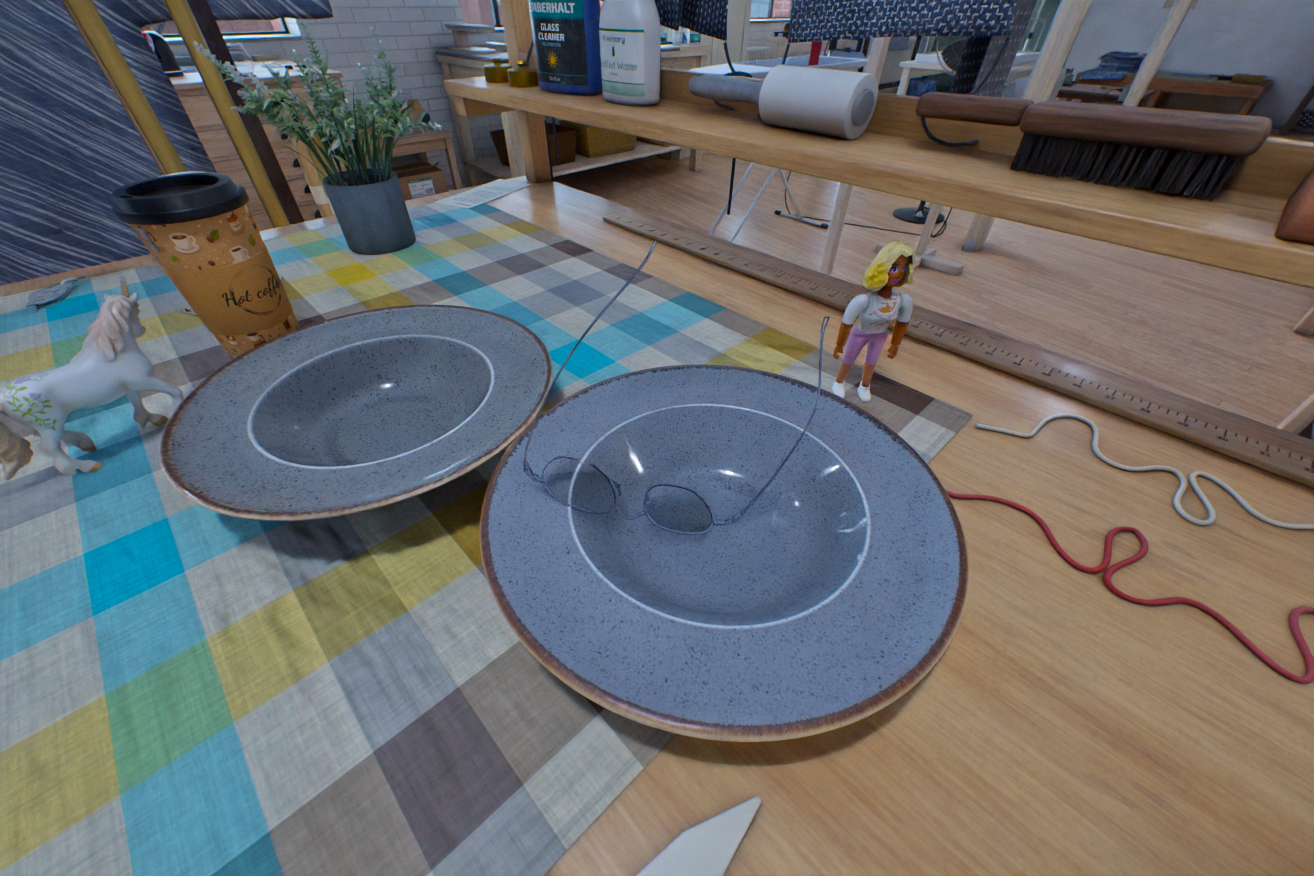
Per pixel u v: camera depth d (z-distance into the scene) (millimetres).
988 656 276
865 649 230
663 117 568
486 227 779
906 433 415
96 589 303
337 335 442
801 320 562
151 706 254
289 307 452
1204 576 315
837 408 359
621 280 636
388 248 693
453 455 328
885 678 215
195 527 339
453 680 264
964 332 543
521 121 910
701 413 363
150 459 388
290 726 247
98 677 264
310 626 286
